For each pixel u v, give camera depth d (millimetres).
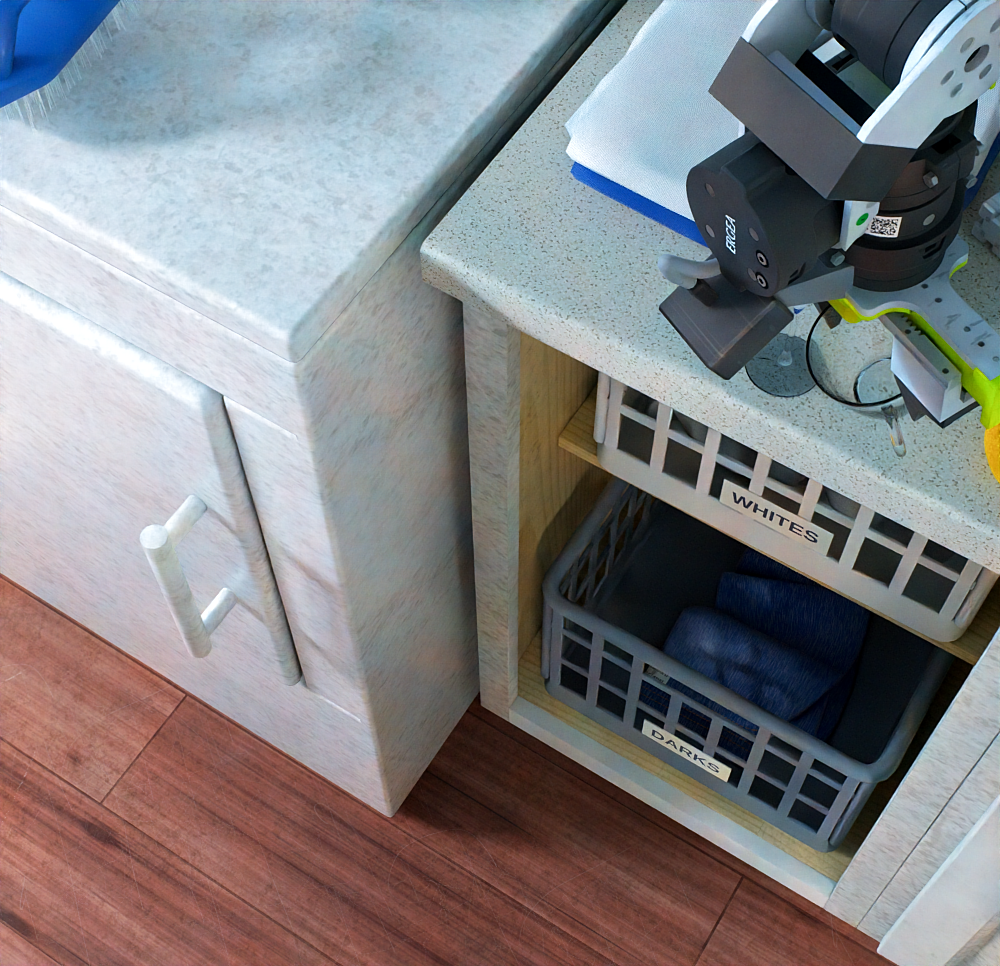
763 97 582
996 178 994
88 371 1114
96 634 1833
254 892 1672
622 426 1372
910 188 629
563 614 1435
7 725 1772
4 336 1158
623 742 1610
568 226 973
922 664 1653
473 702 1788
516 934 1648
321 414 1006
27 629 1836
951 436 891
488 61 1041
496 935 1648
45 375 1173
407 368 1100
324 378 984
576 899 1668
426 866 1687
